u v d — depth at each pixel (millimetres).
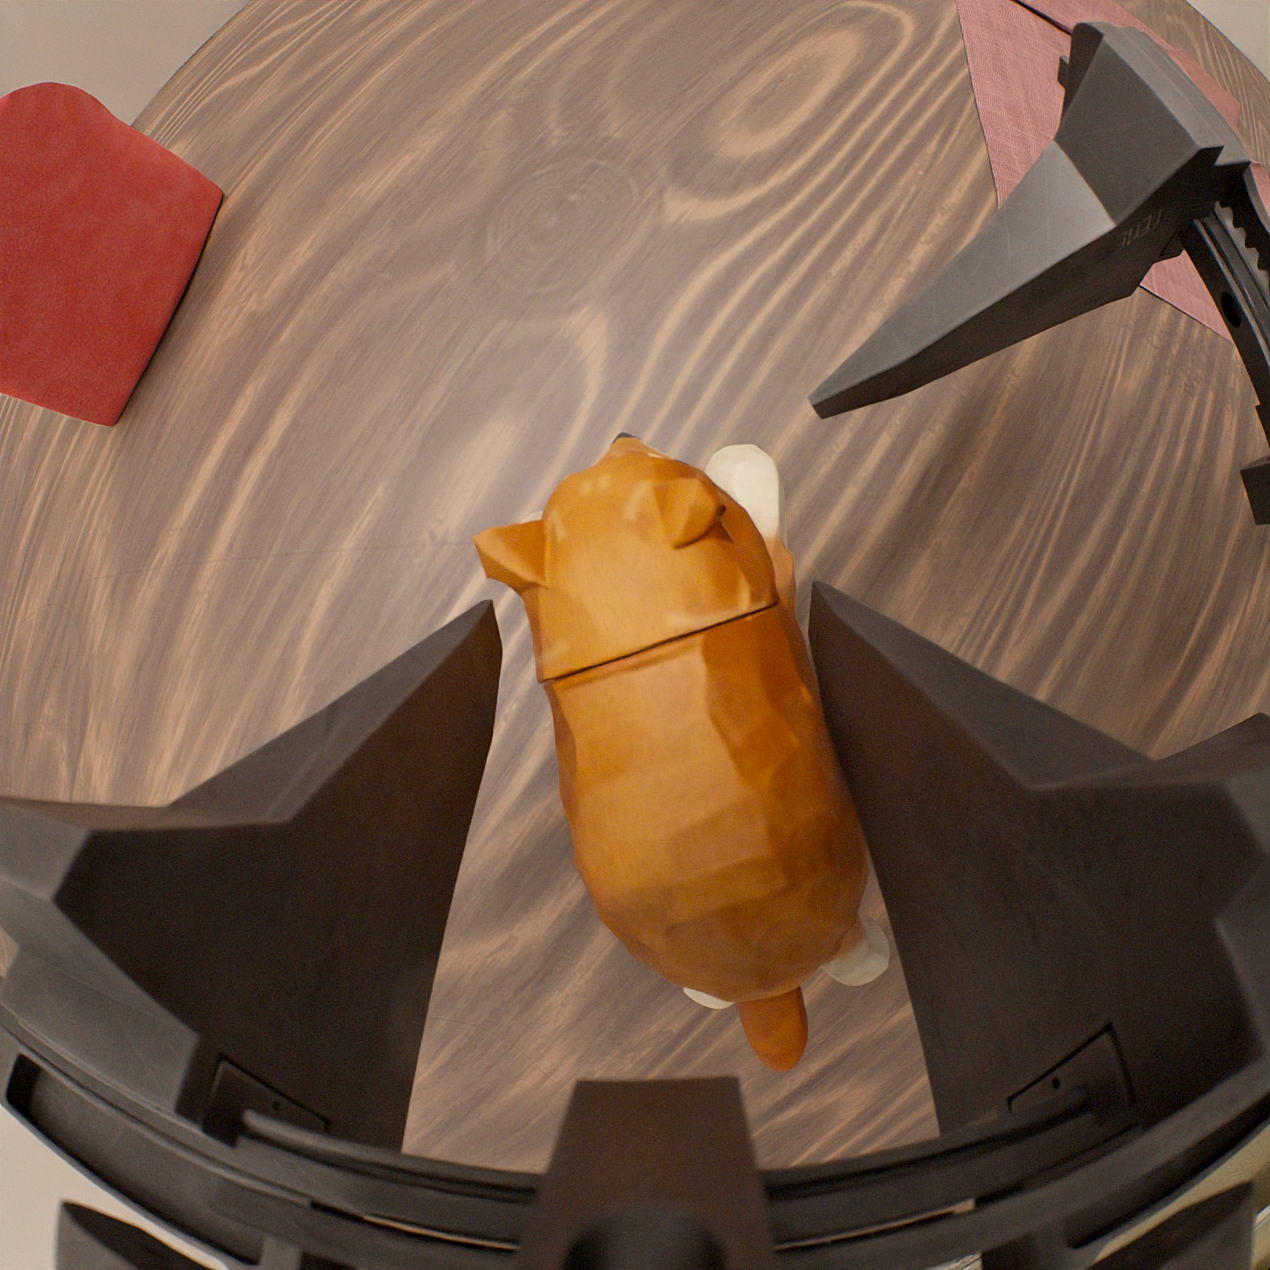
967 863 53
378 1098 54
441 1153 195
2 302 95
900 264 163
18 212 80
